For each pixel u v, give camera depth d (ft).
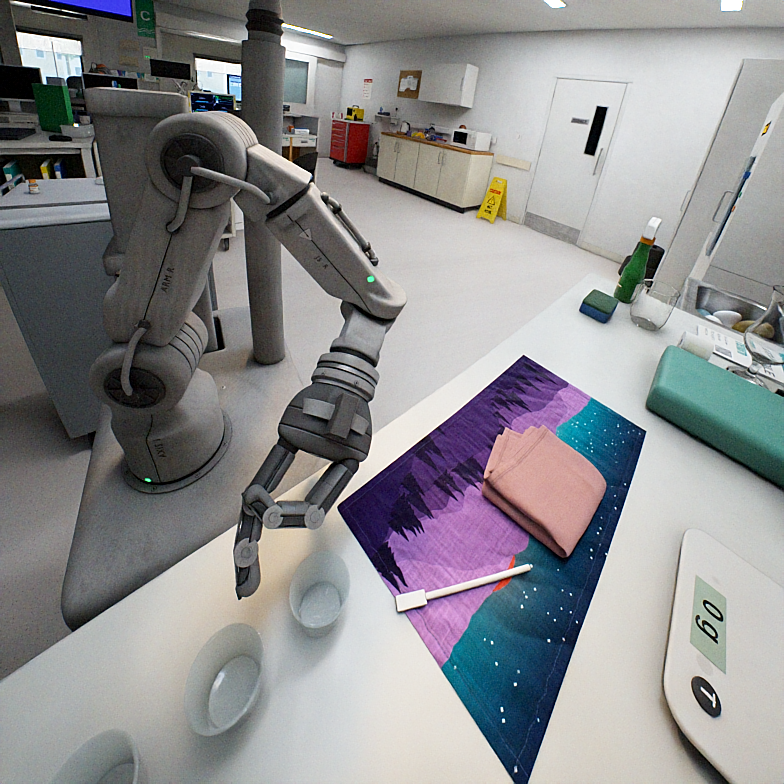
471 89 15.054
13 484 2.772
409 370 5.404
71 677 0.530
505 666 0.645
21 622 1.997
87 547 0.829
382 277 1.102
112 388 0.855
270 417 1.367
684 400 1.353
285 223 0.865
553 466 1.100
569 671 0.646
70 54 19.720
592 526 0.957
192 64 25.232
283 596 0.714
